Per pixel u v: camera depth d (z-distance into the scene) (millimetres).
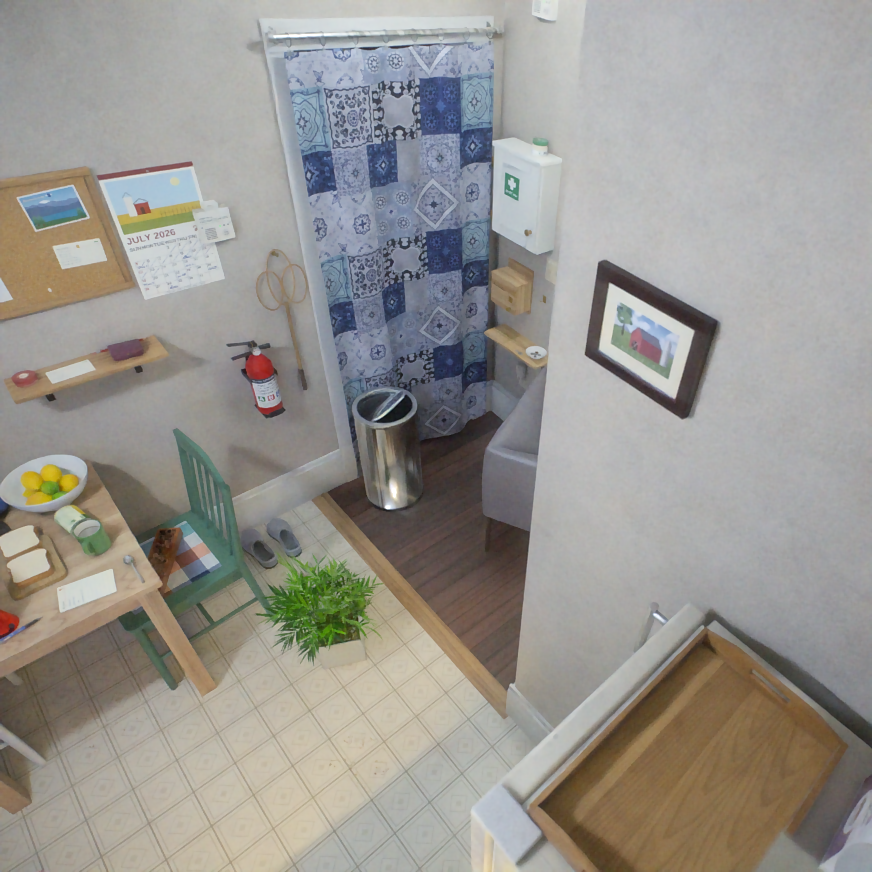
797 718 1085
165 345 2270
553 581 1768
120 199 1920
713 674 1142
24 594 1839
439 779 2307
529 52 2518
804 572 1082
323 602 2276
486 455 2644
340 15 2087
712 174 882
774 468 1032
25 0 1531
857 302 814
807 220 814
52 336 1990
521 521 2830
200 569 2325
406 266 2814
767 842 941
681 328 1028
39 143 1709
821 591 1073
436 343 3203
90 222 1888
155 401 2357
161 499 2604
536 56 2502
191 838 2067
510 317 3395
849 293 816
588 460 1396
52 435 2152
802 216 816
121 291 2066
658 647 1184
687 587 1338
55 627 1790
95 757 2208
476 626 2802
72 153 1774
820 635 1119
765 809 977
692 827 945
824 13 696
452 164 2650
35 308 1900
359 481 3358
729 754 1035
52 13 1583
